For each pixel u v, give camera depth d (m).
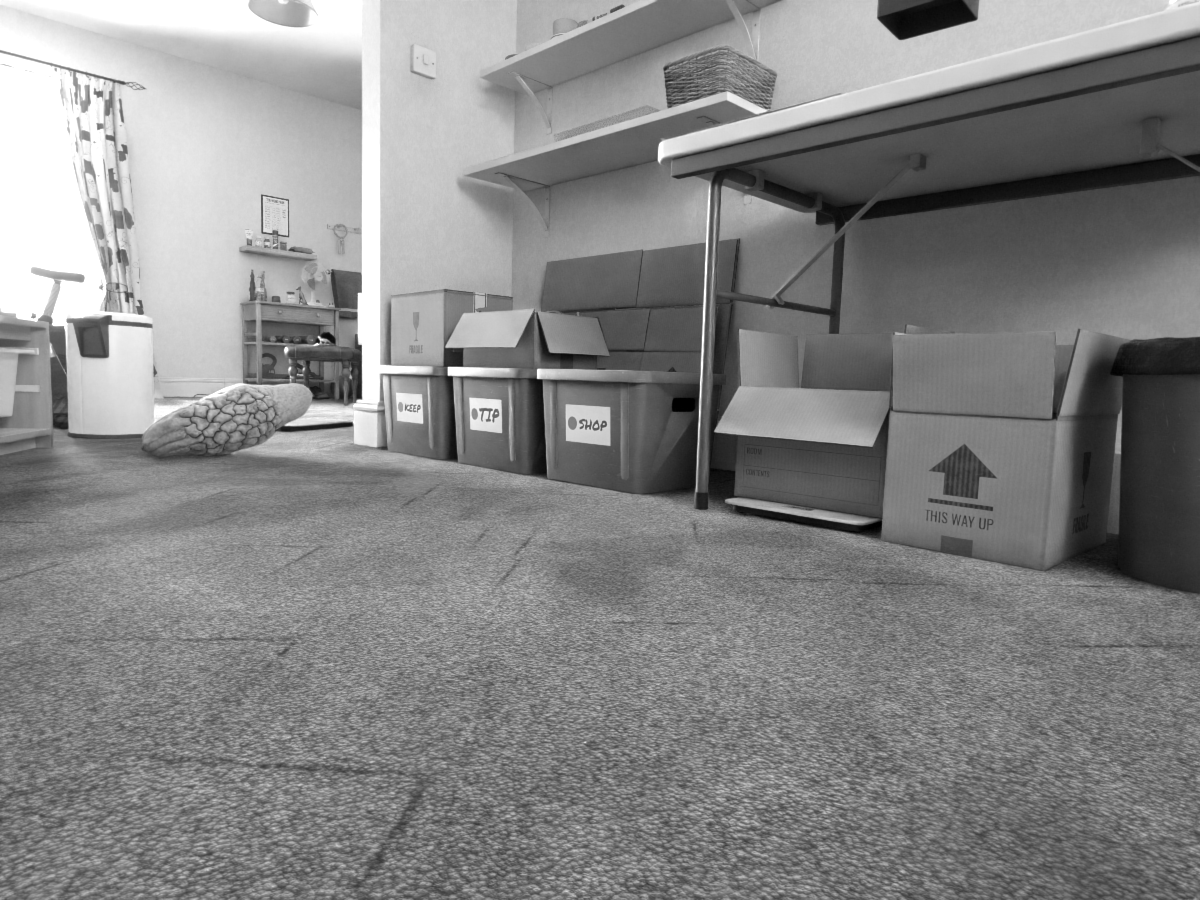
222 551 1.070
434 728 0.557
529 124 2.768
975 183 1.621
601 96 2.506
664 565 1.068
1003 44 1.649
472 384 2.115
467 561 1.056
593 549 1.154
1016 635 0.810
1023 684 0.675
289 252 6.472
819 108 1.273
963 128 1.281
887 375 1.592
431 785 0.480
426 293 2.304
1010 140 1.335
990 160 1.455
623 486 1.739
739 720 0.586
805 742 0.553
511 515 1.413
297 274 6.696
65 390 2.898
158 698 0.593
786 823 0.450
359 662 0.678
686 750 0.536
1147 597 0.978
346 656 0.692
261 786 0.473
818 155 1.457
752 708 0.608
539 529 1.292
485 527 1.295
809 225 1.996
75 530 1.174
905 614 0.872
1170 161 1.404
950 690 0.657
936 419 1.202
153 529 1.199
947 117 1.137
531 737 0.548
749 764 0.519
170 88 5.873
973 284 1.716
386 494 1.610
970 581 1.031
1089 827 0.456
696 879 0.397
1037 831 0.450
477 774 0.495
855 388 1.640
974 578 1.048
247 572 0.964
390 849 0.414
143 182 5.802
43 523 1.218
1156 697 0.655
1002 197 1.608
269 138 6.425
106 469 1.857
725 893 0.387
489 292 2.816
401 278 2.556
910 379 1.221
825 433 1.349
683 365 2.197
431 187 2.605
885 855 0.423
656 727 0.570
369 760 0.508
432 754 0.519
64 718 0.555
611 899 0.380
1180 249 1.449
